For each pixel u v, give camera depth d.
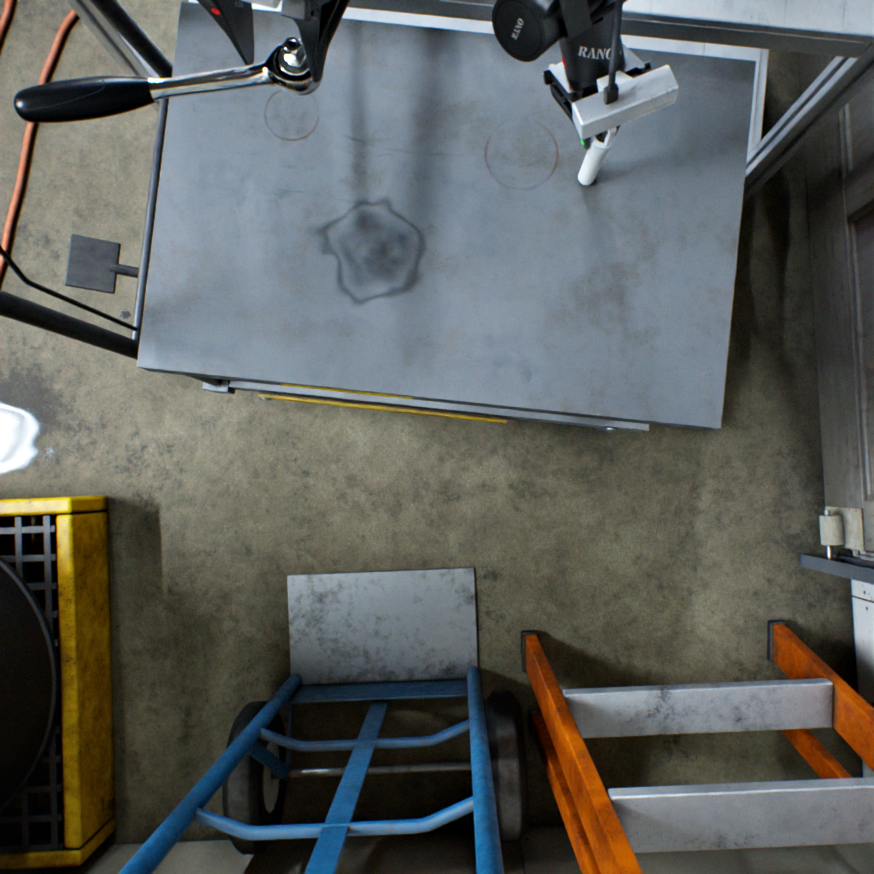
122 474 1.549
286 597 1.541
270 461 1.550
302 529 1.545
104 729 1.487
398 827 0.908
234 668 1.536
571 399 0.953
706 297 0.957
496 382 0.953
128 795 1.527
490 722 1.345
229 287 0.957
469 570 1.538
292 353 0.954
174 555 1.543
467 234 0.960
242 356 0.954
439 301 0.957
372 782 1.529
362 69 0.967
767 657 1.531
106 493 1.548
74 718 1.385
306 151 0.963
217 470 1.549
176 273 0.958
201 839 1.525
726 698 1.242
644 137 0.964
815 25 0.941
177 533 1.545
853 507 1.431
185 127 0.964
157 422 1.552
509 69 0.967
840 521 1.465
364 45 0.968
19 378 1.555
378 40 0.968
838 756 1.531
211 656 1.537
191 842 1.510
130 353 1.046
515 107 0.965
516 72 0.967
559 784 1.237
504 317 0.956
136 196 1.568
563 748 1.138
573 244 0.959
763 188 1.569
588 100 0.710
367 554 1.544
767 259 1.565
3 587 1.333
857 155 1.391
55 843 1.379
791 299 1.562
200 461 1.550
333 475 1.549
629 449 1.551
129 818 1.526
